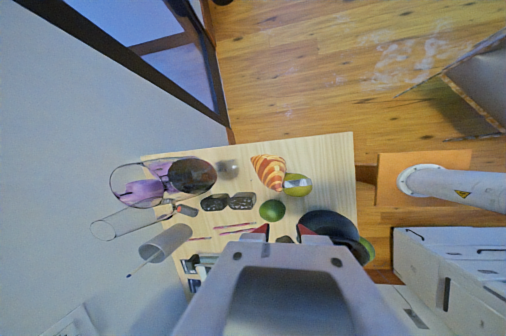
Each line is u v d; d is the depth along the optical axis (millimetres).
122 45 377
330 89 1053
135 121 381
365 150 1103
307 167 320
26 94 216
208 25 990
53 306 213
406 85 983
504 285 599
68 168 248
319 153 311
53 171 231
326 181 321
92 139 286
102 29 335
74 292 234
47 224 218
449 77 704
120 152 333
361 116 1060
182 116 582
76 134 264
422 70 954
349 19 954
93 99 297
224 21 1061
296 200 340
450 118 985
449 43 907
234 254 79
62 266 226
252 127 1189
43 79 235
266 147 324
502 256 747
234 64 1111
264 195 349
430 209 1122
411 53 944
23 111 211
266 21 1023
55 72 249
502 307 578
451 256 778
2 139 192
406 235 1007
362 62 992
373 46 965
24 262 195
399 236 1069
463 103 959
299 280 51
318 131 1123
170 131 503
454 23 885
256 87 1122
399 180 339
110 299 278
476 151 1003
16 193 196
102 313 264
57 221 228
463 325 717
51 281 214
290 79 1077
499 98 641
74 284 236
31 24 230
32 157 213
